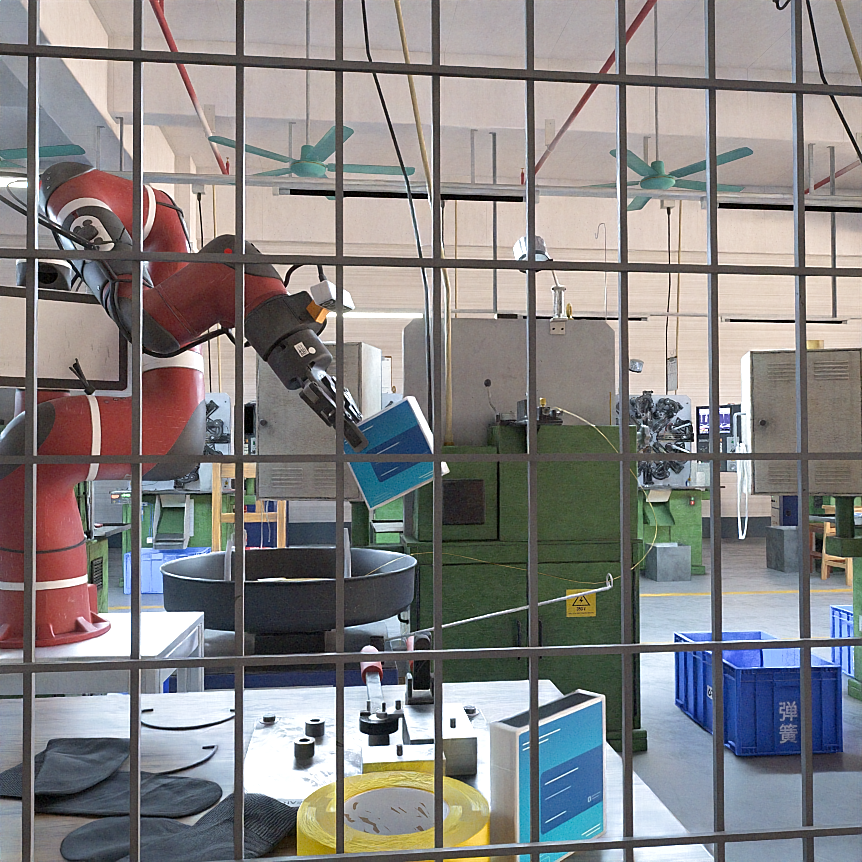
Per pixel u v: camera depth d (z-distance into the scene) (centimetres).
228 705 97.0
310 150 527.8
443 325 319.7
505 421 311.1
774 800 255.1
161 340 106.1
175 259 39.8
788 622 521.3
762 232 1044.5
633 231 1025.2
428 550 292.0
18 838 63.6
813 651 445.3
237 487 40.3
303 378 104.0
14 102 654.0
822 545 756.0
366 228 987.5
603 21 644.8
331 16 635.9
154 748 82.9
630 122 711.5
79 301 132.8
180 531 668.1
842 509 339.9
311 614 173.5
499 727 57.1
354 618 178.1
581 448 299.7
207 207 966.9
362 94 685.7
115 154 730.5
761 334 1048.5
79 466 122.8
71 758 77.3
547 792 58.8
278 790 69.6
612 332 327.4
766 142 734.0
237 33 40.8
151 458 39.4
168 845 60.7
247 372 974.6
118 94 663.3
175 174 359.6
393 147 908.7
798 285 43.8
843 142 734.8
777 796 258.1
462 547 293.4
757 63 715.5
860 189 1060.4
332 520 981.8
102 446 123.1
